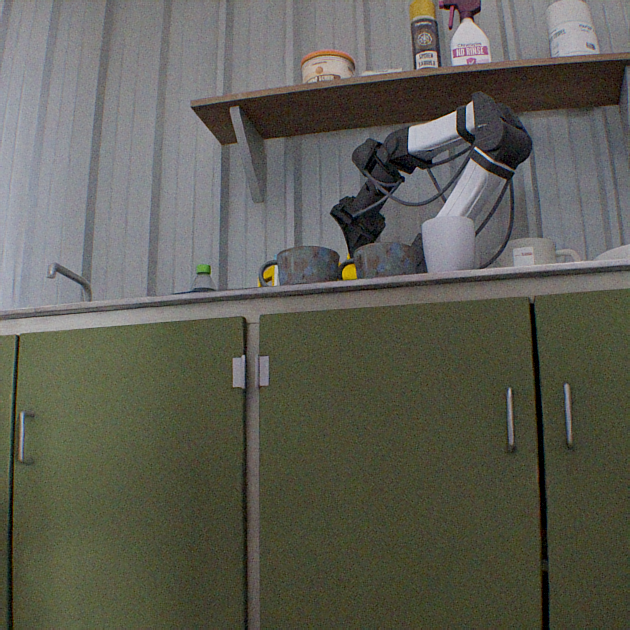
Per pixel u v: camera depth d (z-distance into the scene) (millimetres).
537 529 1103
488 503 1128
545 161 1936
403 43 2097
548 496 1110
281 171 2098
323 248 1321
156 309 1339
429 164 1654
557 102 1886
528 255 1615
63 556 1263
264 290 1278
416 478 1160
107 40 2326
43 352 1351
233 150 2146
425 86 1828
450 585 1115
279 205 2078
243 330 1275
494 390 1161
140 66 2283
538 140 1952
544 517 1236
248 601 1198
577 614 1063
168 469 1253
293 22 2165
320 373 1228
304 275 1310
